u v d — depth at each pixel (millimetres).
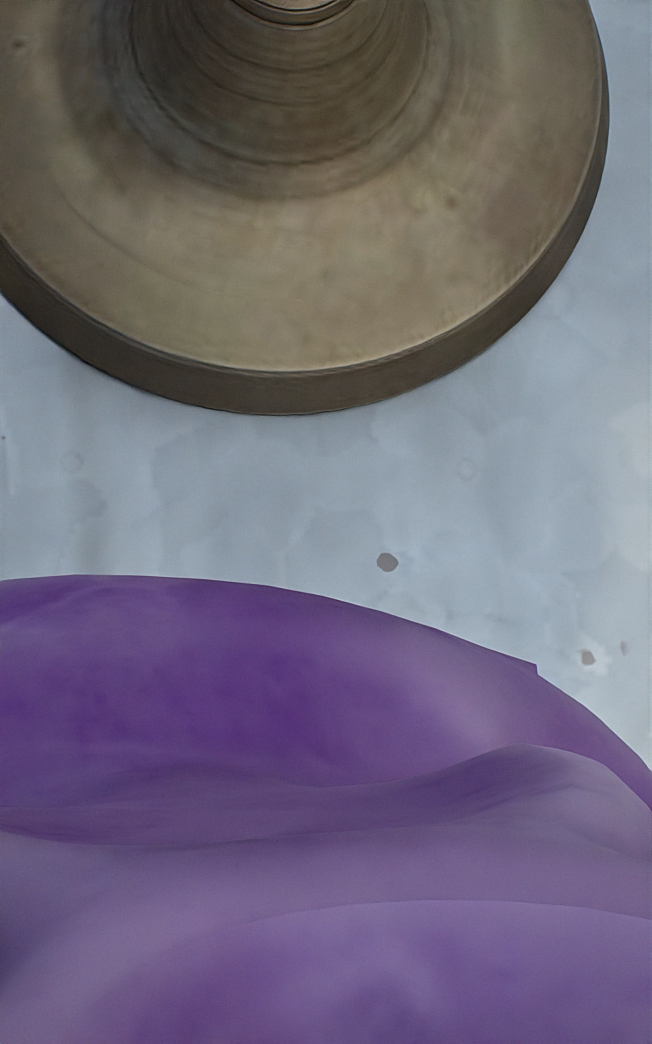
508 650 304
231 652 160
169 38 293
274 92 289
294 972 84
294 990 83
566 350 315
